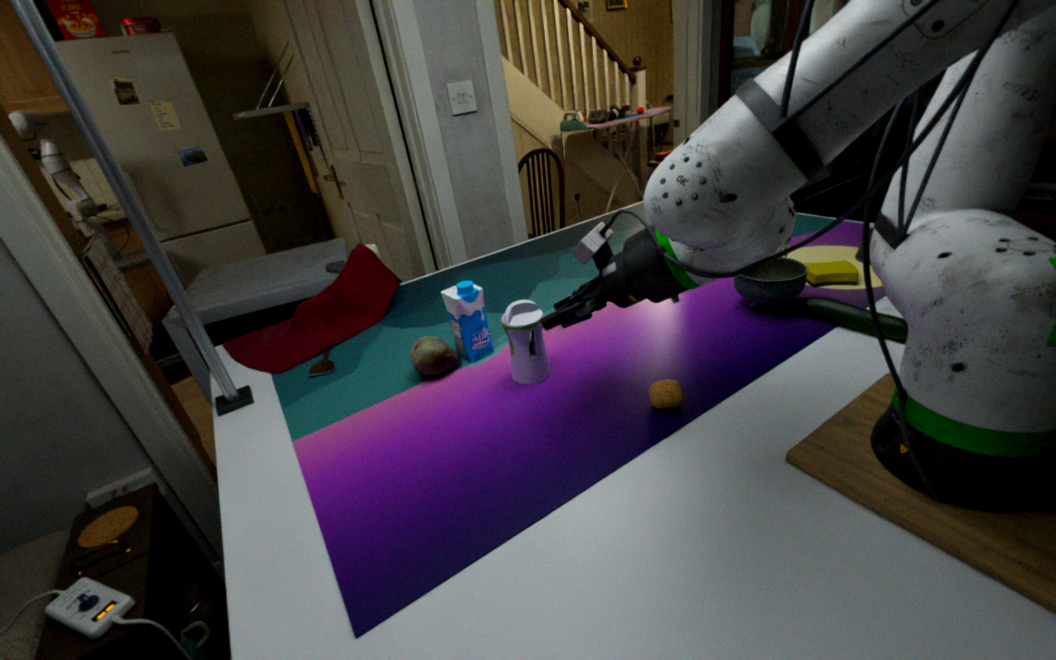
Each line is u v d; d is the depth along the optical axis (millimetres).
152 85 2669
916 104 455
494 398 797
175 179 2858
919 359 488
